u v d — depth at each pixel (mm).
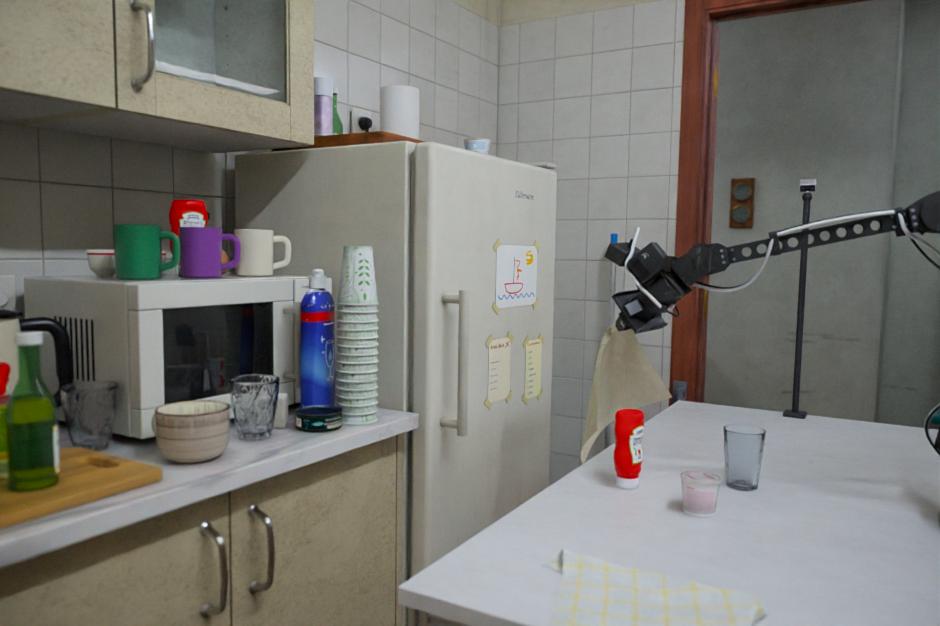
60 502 913
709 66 2514
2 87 1051
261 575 1207
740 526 1284
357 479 1402
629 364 1581
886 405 4039
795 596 1024
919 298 3924
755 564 1127
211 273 1415
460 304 1493
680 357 2586
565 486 1489
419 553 1549
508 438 1810
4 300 1338
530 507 1363
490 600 998
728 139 3902
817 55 3653
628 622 942
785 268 3798
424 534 1539
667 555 1156
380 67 2279
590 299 2754
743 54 3833
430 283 1490
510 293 1770
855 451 1789
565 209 2782
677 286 1414
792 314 3796
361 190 1563
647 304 1450
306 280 1506
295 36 1522
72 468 1039
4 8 1046
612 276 2598
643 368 1570
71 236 1486
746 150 3858
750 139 3844
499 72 2888
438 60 2539
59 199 1461
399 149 1503
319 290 1411
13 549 829
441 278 1515
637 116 2613
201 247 1399
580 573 1072
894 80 3490
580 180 2742
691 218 2533
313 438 1285
